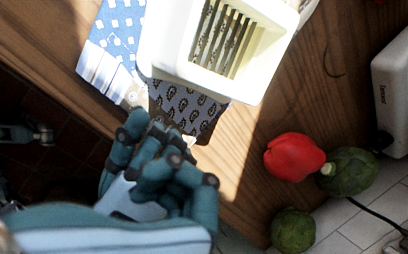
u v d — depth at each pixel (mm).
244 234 574
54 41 234
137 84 271
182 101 302
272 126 394
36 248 79
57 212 86
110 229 93
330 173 448
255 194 492
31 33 225
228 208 491
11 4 209
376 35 353
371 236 523
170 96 292
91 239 87
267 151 401
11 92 917
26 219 82
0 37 220
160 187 151
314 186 547
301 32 312
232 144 390
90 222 89
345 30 331
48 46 235
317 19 308
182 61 210
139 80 269
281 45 231
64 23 229
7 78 887
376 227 523
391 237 502
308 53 334
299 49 326
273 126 395
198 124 331
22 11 214
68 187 1206
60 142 1095
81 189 1274
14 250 75
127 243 96
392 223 464
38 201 1243
